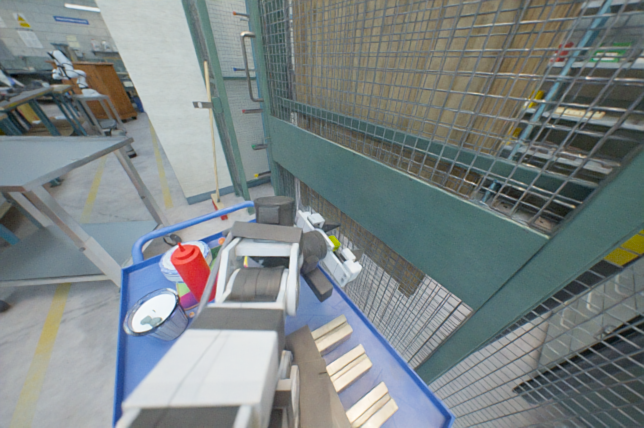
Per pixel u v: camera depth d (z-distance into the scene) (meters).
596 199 0.214
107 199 2.173
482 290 0.348
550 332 1.129
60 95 3.279
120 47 1.358
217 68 1.337
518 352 1.134
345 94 0.572
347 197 0.566
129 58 1.406
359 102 0.543
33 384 0.942
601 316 0.871
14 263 1.156
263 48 0.688
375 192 0.472
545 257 0.264
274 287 0.196
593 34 1.483
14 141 1.129
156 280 0.535
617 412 0.800
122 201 2.154
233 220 1.973
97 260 1.035
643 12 0.171
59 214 0.870
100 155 1.011
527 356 1.120
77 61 4.204
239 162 1.744
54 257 1.201
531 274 0.283
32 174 0.835
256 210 0.262
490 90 0.326
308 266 0.296
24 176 0.819
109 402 0.904
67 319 1.178
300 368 0.350
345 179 0.546
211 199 2.255
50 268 1.139
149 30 1.400
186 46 1.552
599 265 0.321
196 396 0.099
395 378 0.386
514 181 0.277
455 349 0.440
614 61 1.288
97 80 4.165
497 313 0.340
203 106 1.438
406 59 0.377
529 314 0.422
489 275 0.330
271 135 0.840
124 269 0.534
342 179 0.556
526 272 0.287
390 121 0.488
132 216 1.959
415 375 0.374
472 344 0.400
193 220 0.682
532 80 0.265
